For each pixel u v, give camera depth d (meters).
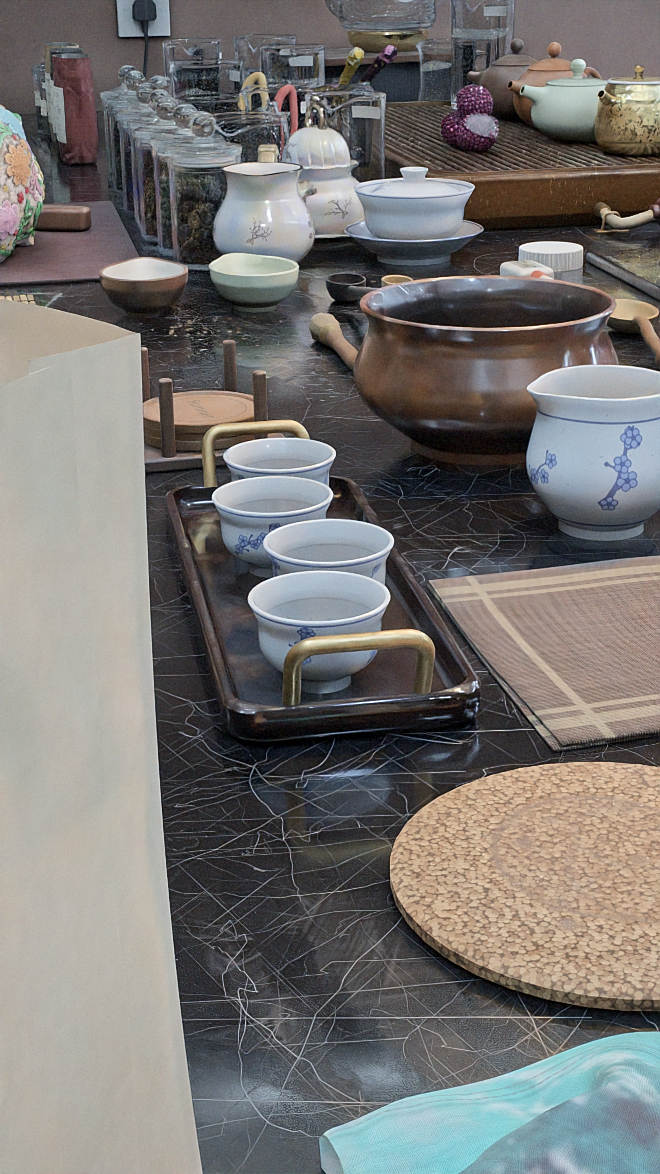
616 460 0.850
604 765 0.633
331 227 1.663
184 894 0.570
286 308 1.415
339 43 2.931
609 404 0.843
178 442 1.012
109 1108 0.348
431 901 0.548
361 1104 0.468
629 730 0.670
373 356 0.998
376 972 0.526
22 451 0.290
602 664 0.729
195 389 1.177
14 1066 0.305
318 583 0.723
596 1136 0.405
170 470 1.004
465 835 0.587
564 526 0.893
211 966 0.530
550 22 2.990
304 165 1.649
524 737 0.674
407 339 0.972
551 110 1.929
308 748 0.668
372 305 1.029
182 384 1.191
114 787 0.333
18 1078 0.307
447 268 1.562
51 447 0.298
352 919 0.554
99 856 0.329
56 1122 0.324
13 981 0.301
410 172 1.570
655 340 1.225
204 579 0.822
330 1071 0.481
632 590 0.809
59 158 2.324
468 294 1.080
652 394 0.894
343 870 0.582
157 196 1.688
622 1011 0.505
